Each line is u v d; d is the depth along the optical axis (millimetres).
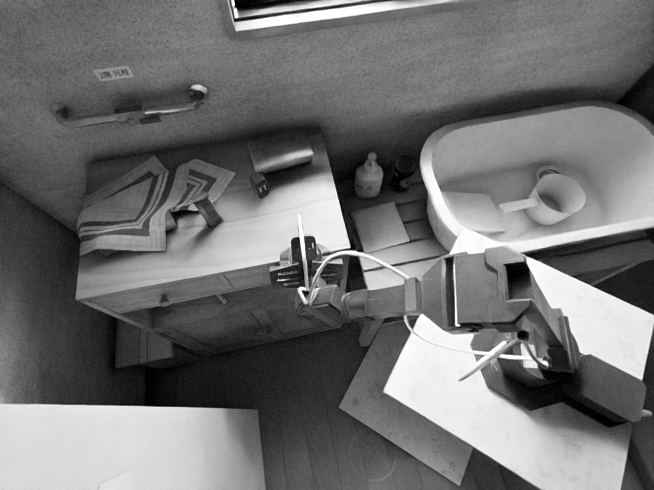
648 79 1112
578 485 652
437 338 762
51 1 625
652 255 1111
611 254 1113
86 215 873
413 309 493
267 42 764
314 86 890
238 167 943
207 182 922
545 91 1079
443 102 1032
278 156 883
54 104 792
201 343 1384
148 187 909
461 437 684
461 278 453
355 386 1558
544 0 811
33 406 372
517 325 409
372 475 1431
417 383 724
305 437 1488
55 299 1084
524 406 698
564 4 831
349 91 926
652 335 1254
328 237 855
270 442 1482
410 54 864
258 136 1003
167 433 651
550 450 675
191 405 1542
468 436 684
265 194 896
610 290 1388
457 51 884
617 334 764
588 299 796
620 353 747
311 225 869
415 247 1127
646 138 1028
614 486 651
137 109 797
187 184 919
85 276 817
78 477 416
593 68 1035
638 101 1152
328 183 920
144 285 807
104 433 475
